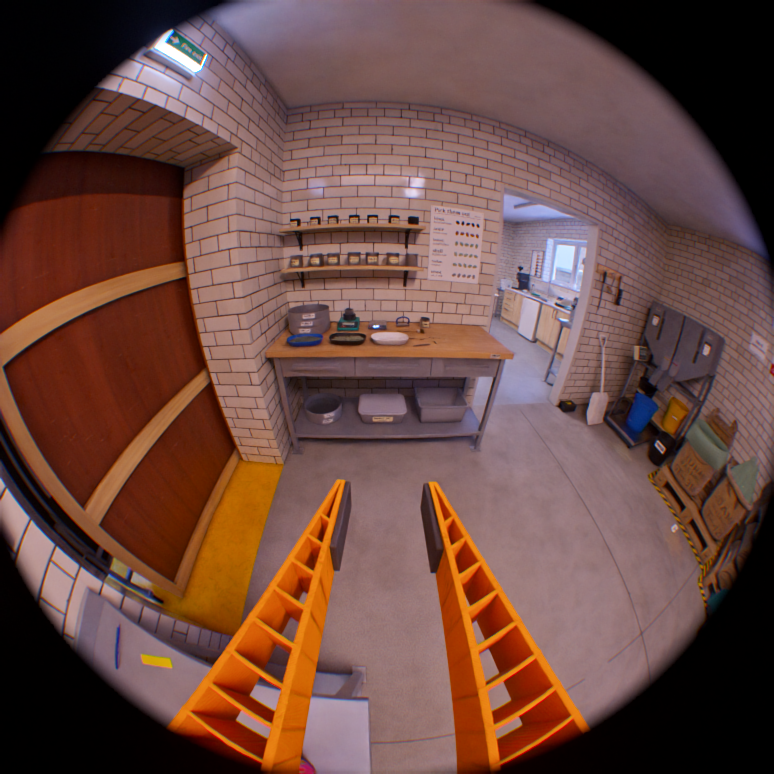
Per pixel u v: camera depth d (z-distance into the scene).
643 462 1.444
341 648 0.658
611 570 0.747
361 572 1.043
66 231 0.217
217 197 0.824
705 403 1.021
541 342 4.111
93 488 0.422
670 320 1.349
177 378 1.056
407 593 0.936
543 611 0.704
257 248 1.179
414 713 0.327
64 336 0.338
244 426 1.515
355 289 1.775
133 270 0.648
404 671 0.552
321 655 0.612
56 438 0.288
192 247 0.933
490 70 0.475
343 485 0.084
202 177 0.747
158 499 0.796
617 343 2.014
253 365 1.293
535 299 4.050
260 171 0.985
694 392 1.214
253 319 1.240
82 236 0.307
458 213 1.485
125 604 0.192
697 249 0.798
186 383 1.136
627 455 1.580
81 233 0.296
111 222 0.429
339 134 1.162
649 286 1.624
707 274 0.761
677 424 1.327
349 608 0.857
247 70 0.388
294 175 1.309
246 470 1.610
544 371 3.203
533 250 4.571
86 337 0.450
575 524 1.141
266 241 1.280
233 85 0.396
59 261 0.236
